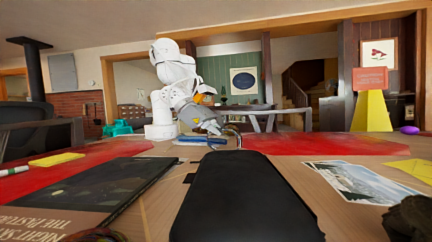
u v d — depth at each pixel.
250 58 2.263
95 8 1.591
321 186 0.216
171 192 0.216
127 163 0.309
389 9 1.625
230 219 0.123
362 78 1.193
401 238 0.125
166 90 0.412
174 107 0.409
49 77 2.745
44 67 2.748
